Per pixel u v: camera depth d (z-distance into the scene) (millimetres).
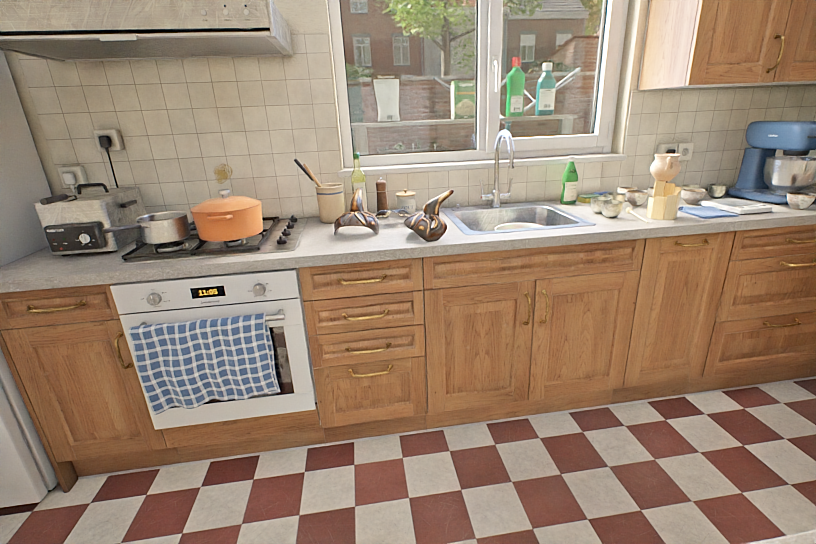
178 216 1612
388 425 1878
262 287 1445
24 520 1566
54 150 1769
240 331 1440
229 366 1479
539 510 1522
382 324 1632
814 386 2116
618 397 2023
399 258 1508
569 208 1985
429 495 1600
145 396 1541
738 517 1466
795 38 1745
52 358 1487
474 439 1864
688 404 2026
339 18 1840
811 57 1790
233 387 1513
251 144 1873
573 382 1869
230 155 1876
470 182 2078
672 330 1853
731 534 1410
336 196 1852
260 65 1775
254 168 1909
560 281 1684
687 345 1897
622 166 2168
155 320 1451
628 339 1833
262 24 1319
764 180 1963
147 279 1402
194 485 1687
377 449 1831
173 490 1668
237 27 1312
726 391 2106
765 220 1683
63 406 1559
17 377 1490
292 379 1608
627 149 2141
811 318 1948
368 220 1634
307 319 1578
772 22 1709
